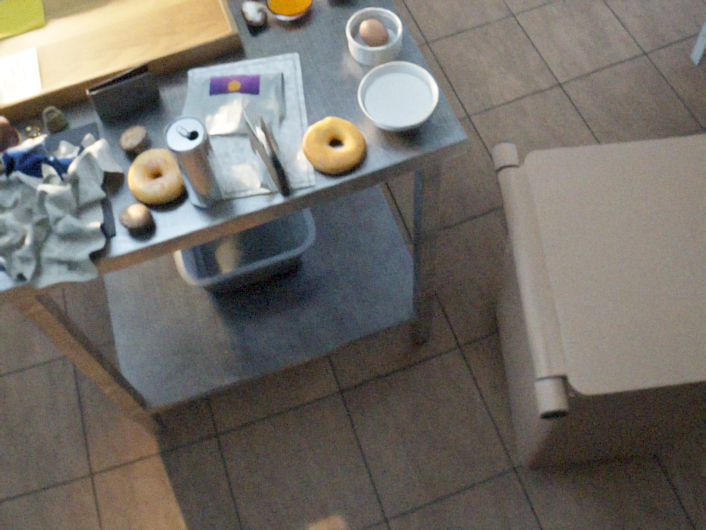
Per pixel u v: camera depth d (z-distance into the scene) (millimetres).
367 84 1206
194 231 1111
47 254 1082
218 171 1093
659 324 1164
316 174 1155
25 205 1111
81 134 1230
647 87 2279
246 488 1638
